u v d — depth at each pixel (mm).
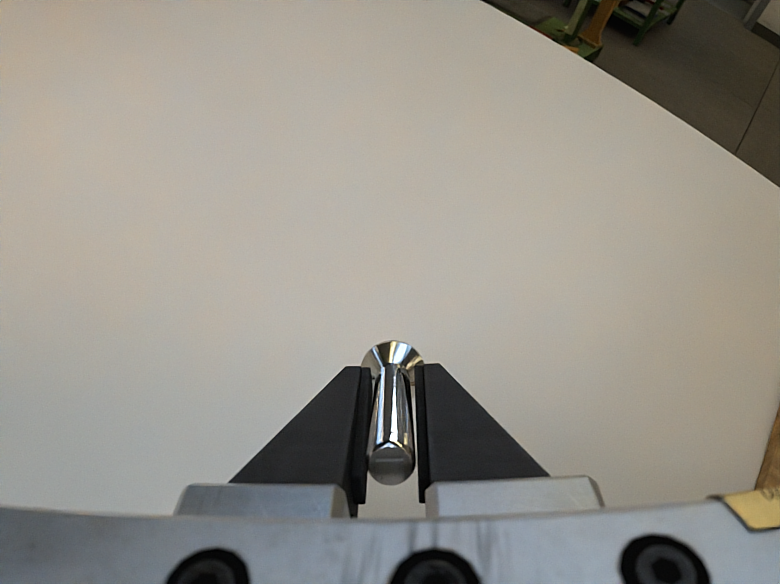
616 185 431
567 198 405
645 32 3164
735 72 3145
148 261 291
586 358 311
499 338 307
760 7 3774
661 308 351
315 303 297
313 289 302
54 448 219
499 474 72
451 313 312
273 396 258
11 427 220
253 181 347
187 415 243
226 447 238
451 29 552
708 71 3013
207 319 277
